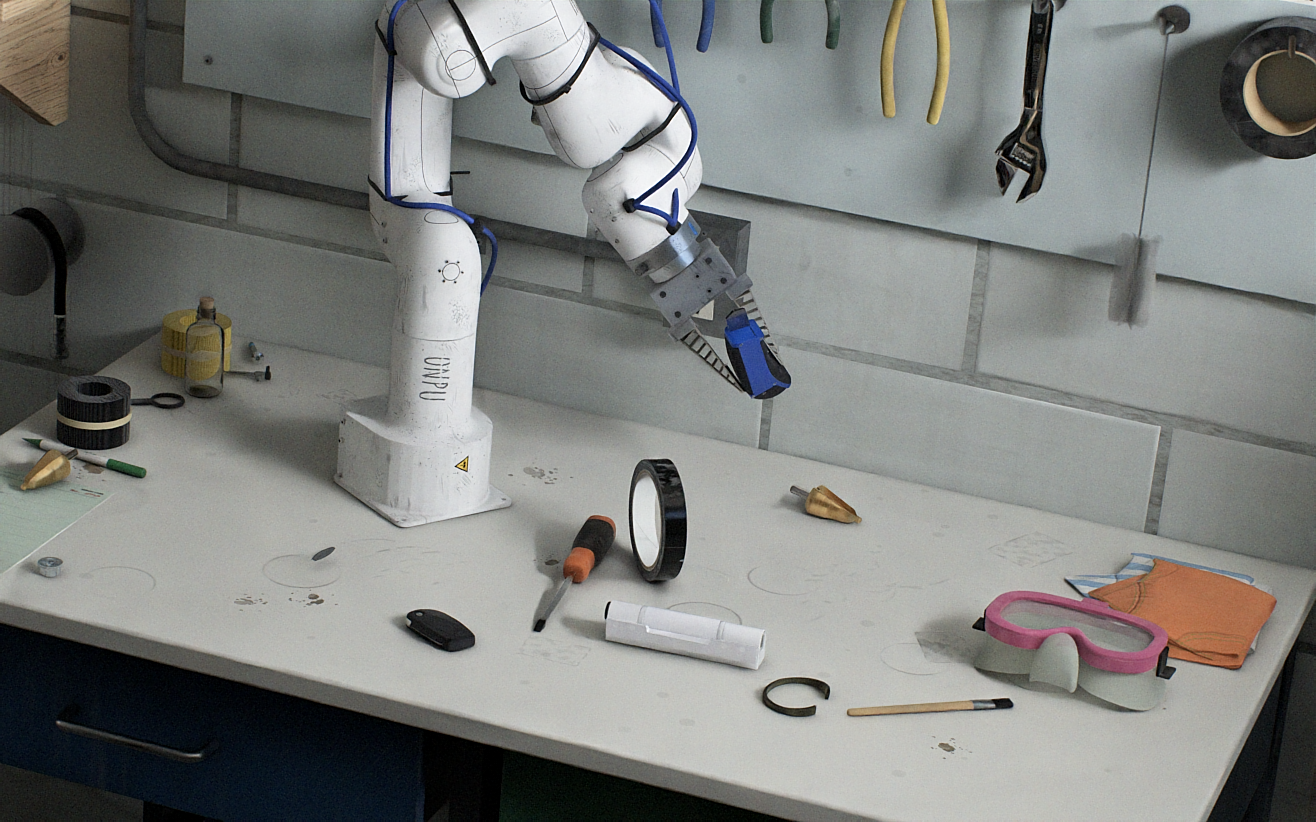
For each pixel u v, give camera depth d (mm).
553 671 3125
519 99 3596
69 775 3248
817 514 3485
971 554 3436
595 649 3173
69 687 3216
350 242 3736
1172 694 3185
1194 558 3472
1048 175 3425
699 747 3014
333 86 3665
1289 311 3402
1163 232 3403
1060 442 3528
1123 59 3362
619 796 3049
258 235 3775
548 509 3452
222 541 3321
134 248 3831
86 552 3274
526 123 3602
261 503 3409
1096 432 3511
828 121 3486
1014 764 3033
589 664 3144
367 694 3063
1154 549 3484
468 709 3044
